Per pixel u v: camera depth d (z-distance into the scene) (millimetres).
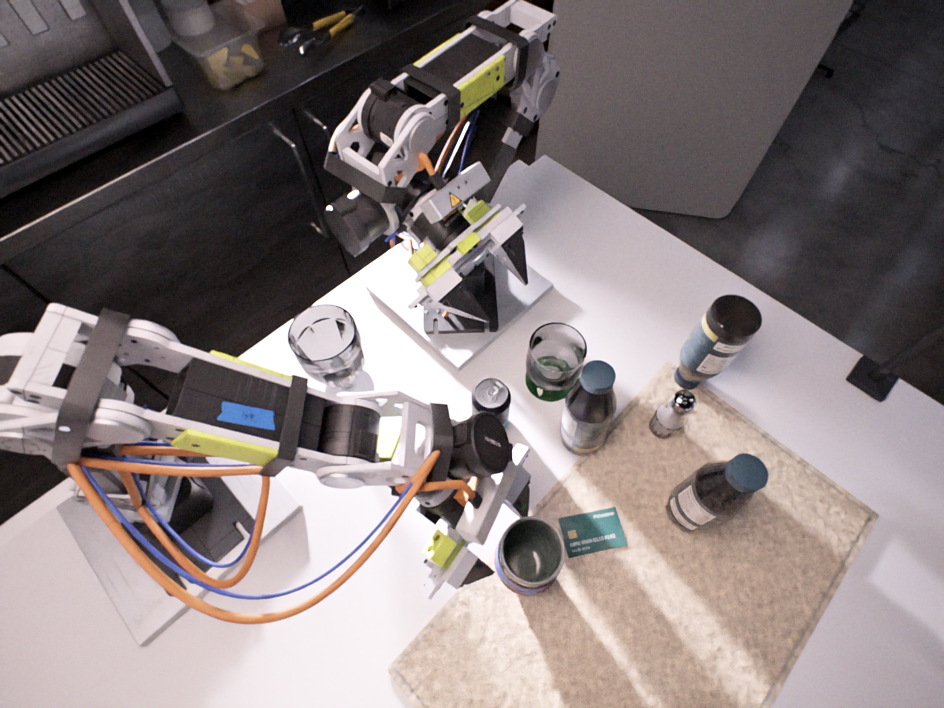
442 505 541
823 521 726
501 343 873
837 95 2591
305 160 1335
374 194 553
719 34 1533
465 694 617
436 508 543
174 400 409
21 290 1021
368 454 454
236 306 1468
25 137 1019
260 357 857
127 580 664
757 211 2171
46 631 649
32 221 941
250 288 1466
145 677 625
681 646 646
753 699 618
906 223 2146
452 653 639
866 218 2158
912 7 3038
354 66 1238
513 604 667
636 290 934
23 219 943
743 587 681
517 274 666
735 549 705
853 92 2605
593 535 711
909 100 2577
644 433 789
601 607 667
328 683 625
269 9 1242
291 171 1324
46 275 1039
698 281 946
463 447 476
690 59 1608
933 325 1887
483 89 583
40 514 724
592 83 1729
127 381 1348
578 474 755
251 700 615
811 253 2056
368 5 1338
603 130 1872
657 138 1862
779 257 2043
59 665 631
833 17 1444
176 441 388
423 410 500
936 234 2117
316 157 1355
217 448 398
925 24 2944
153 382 1414
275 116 1165
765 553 703
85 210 992
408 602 671
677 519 697
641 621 659
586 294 928
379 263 962
